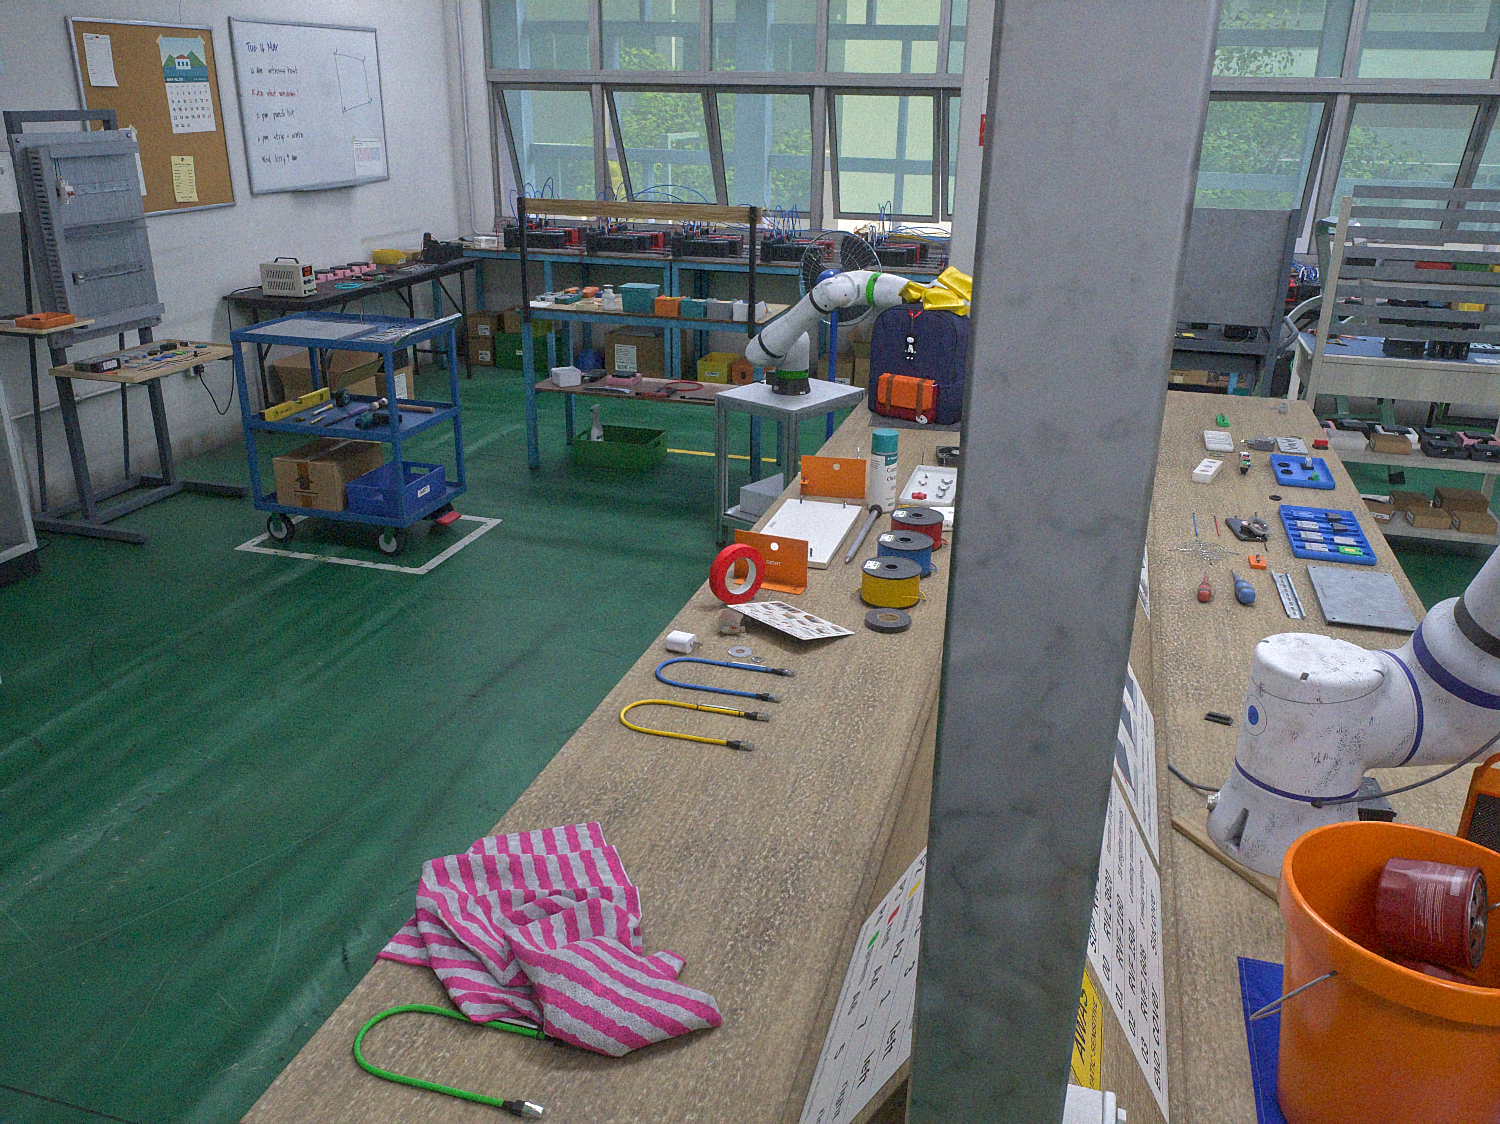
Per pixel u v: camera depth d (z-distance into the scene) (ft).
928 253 24.541
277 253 21.496
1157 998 4.395
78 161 15.687
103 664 12.922
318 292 20.682
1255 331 16.168
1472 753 5.201
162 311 17.117
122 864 9.644
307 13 21.525
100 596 14.611
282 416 16.051
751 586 8.086
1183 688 7.016
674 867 5.350
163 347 16.953
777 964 4.768
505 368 26.528
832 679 7.066
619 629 13.917
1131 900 4.569
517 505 17.950
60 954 8.647
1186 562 8.894
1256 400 13.598
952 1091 2.573
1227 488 10.566
